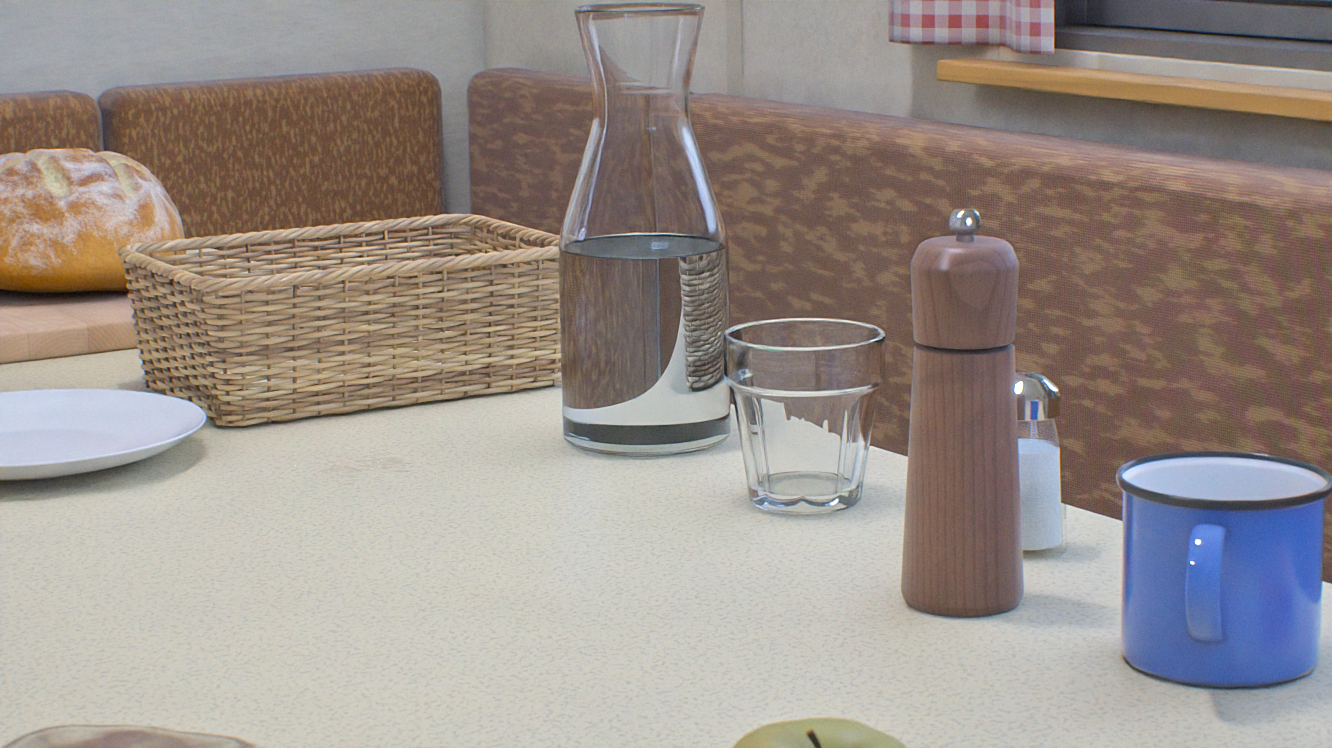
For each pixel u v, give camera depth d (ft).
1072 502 7.117
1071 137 7.358
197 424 4.875
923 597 3.822
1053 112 7.409
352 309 5.165
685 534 4.288
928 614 3.826
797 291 8.087
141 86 9.238
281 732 3.360
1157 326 6.751
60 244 6.069
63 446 4.902
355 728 3.371
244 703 3.476
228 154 9.335
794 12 8.399
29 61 9.171
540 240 5.541
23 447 4.899
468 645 3.712
